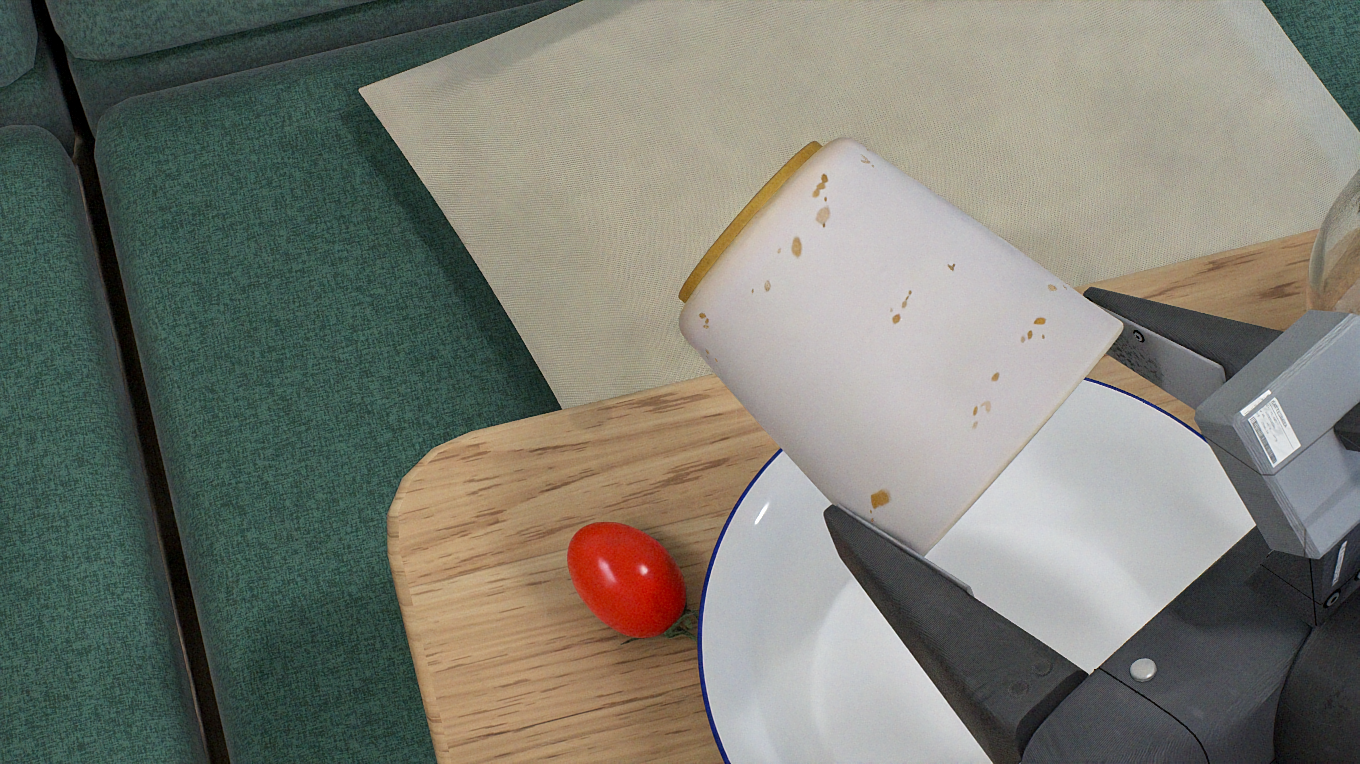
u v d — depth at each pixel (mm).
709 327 693
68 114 1361
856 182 687
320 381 1240
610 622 879
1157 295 947
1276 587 606
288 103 1303
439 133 1225
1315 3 1328
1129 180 1168
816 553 886
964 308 675
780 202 682
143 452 1297
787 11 1212
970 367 670
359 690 1177
